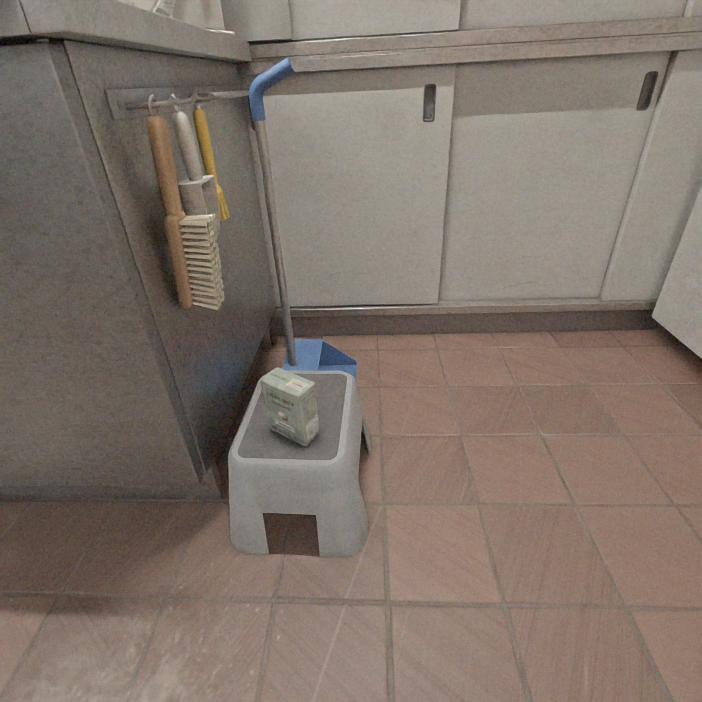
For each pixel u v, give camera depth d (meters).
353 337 1.527
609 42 1.040
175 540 0.871
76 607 0.765
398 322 1.503
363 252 1.371
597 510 0.884
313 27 1.062
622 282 1.385
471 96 1.147
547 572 0.780
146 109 0.635
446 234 1.351
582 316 1.459
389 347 1.460
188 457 0.777
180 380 0.740
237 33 1.050
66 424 0.745
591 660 0.661
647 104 1.140
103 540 0.878
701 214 1.187
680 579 0.758
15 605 0.773
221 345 0.945
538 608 0.728
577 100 1.141
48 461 0.800
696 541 0.817
